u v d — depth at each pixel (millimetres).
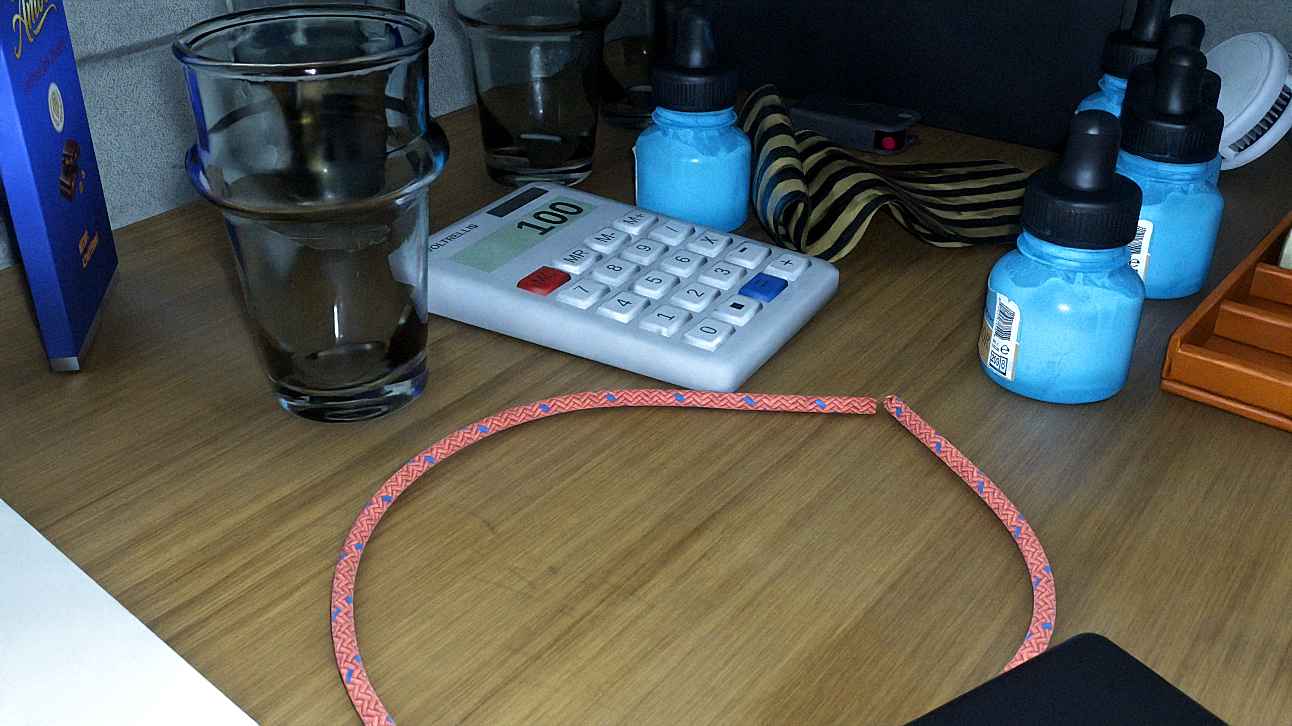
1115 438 393
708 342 416
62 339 420
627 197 573
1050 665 277
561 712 288
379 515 349
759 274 463
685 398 406
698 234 497
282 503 361
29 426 397
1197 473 376
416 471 367
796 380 425
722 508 359
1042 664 277
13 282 492
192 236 532
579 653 306
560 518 355
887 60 664
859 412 403
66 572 324
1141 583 330
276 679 297
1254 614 319
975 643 309
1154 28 551
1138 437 393
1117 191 392
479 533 348
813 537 347
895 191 511
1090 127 383
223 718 279
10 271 501
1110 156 388
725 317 435
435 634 312
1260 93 566
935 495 365
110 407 408
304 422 400
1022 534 339
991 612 319
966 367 433
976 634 312
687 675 299
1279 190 585
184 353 440
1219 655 305
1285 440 392
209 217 551
